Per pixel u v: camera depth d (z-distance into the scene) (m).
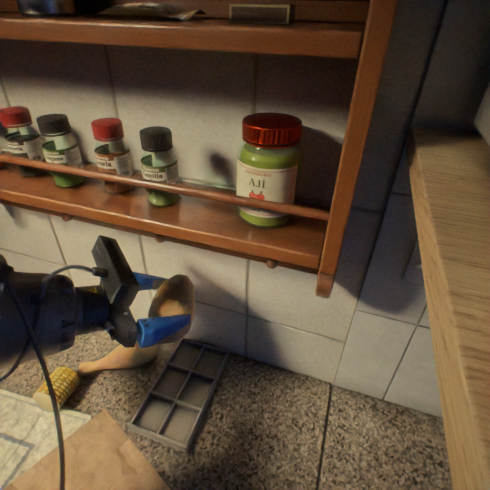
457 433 0.116
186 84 0.429
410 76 0.347
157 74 0.435
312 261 0.362
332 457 0.540
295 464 0.531
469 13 0.302
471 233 0.195
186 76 0.424
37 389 0.627
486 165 0.277
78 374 0.653
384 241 0.447
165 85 0.439
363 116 0.266
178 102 0.446
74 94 0.492
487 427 0.106
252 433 0.568
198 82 0.423
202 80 0.420
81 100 0.494
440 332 0.151
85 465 0.524
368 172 0.413
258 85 0.401
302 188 0.453
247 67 0.394
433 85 0.339
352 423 0.584
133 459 0.532
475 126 0.315
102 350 0.698
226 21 0.326
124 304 0.403
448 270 0.167
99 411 0.595
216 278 0.600
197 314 0.673
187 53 0.408
